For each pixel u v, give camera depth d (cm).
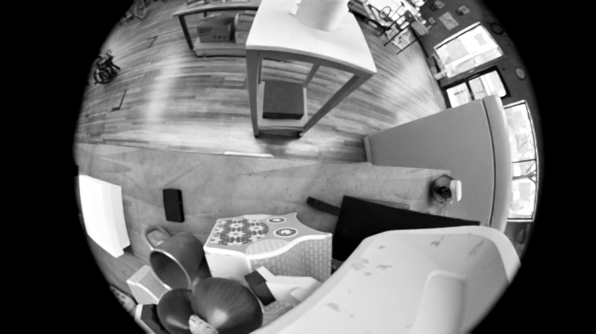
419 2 147.8
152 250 8.1
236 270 9.1
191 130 90.3
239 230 14.3
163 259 10.6
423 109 206.0
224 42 89.7
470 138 45.9
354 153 137.0
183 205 17.4
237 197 20.9
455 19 123.4
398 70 192.6
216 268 8.8
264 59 115.8
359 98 147.7
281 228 15.8
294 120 97.0
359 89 149.7
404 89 188.3
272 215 21.2
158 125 77.7
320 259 13.2
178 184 17.5
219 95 100.1
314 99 128.5
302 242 13.2
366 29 183.6
